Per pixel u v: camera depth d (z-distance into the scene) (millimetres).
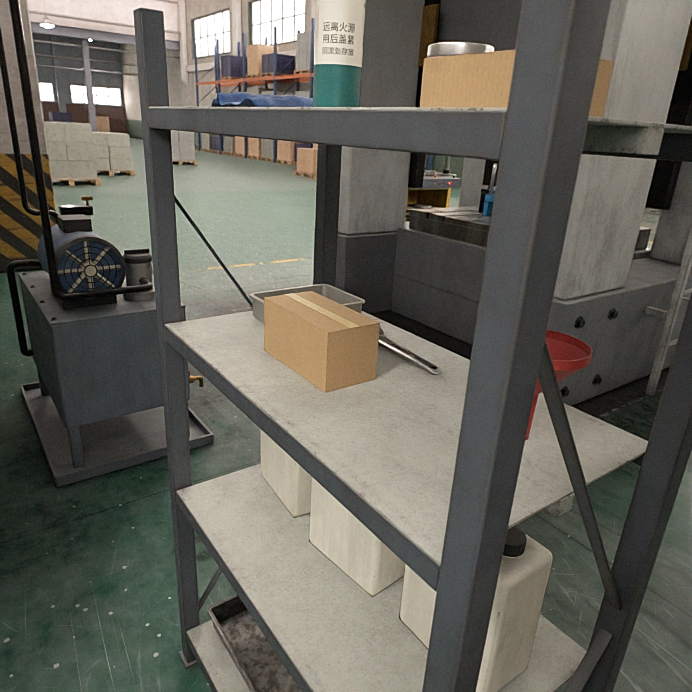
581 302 2695
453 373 952
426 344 1076
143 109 980
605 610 829
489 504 464
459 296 3815
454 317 3876
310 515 1093
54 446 2361
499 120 387
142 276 2264
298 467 1138
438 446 727
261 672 1316
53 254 1939
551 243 395
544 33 347
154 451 2313
